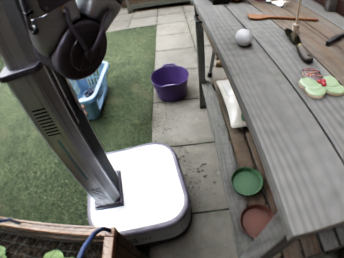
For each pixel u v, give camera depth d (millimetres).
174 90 1590
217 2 794
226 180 892
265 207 749
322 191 214
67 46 272
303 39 510
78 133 569
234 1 819
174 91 1598
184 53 2283
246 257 479
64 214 1051
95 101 1539
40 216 1041
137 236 747
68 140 548
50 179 1241
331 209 194
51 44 260
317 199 208
